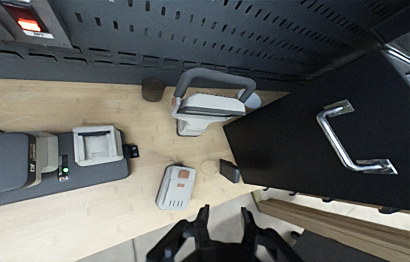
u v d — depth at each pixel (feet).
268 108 1.103
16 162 0.693
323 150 0.826
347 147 0.730
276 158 1.116
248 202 4.790
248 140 1.358
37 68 1.045
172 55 1.174
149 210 1.127
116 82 1.388
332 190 0.820
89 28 0.833
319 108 0.808
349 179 0.744
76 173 0.956
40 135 0.865
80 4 0.709
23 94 1.095
